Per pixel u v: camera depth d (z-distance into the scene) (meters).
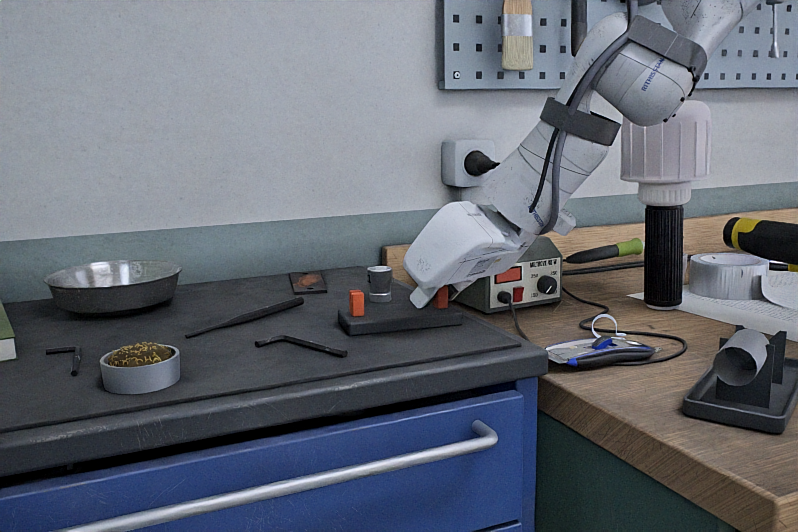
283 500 0.590
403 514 0.639
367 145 1.076
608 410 0.655
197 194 0.990
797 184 1.458
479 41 1.091
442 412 0.637
